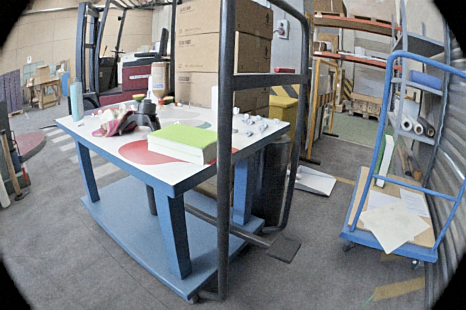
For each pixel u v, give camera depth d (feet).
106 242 3.411
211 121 2.788
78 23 8.531
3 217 3.125
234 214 3.357
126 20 39.664
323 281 2.848
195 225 3.299
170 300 2.544
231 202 4.144
